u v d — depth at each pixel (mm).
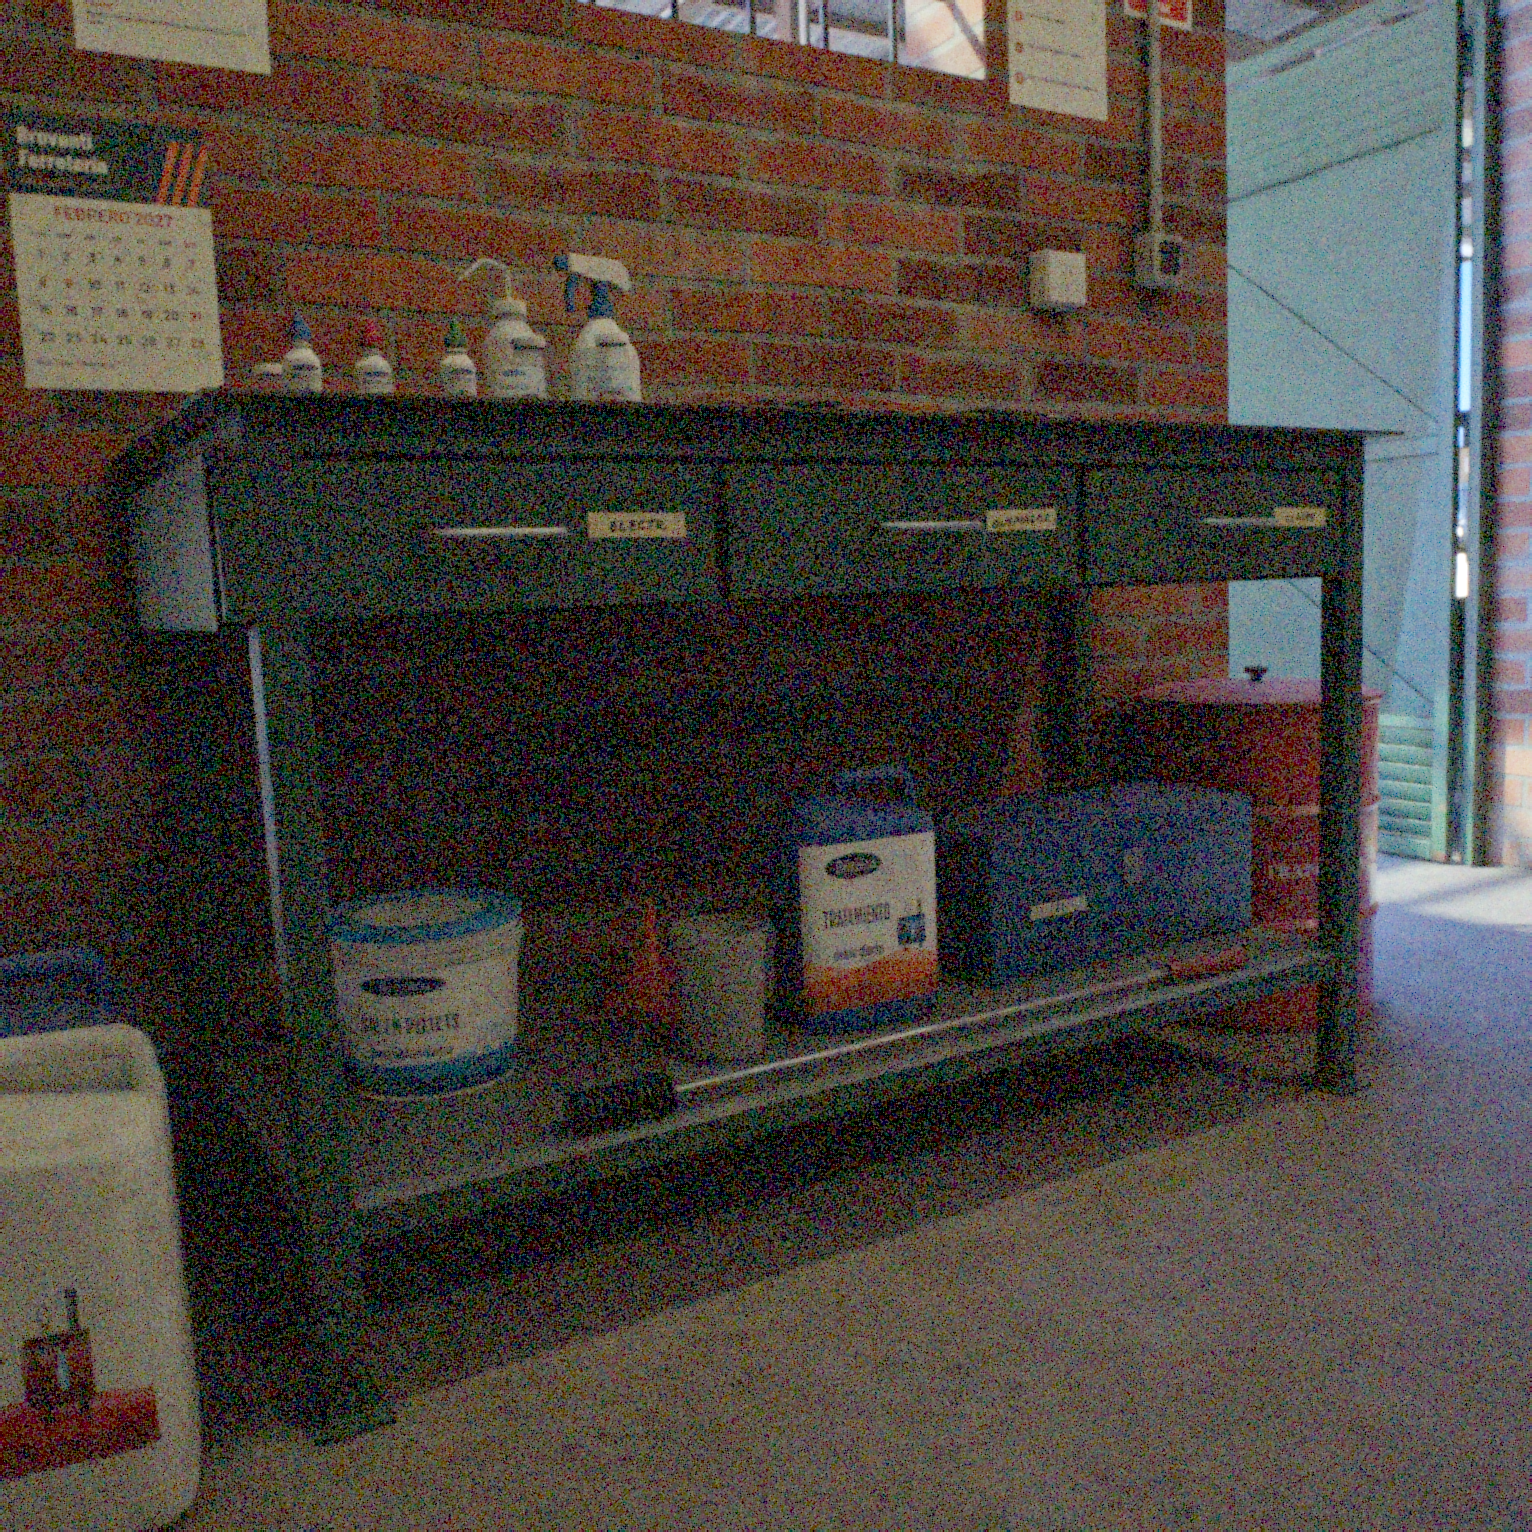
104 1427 1075
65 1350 1058
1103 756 2437
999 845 1811
